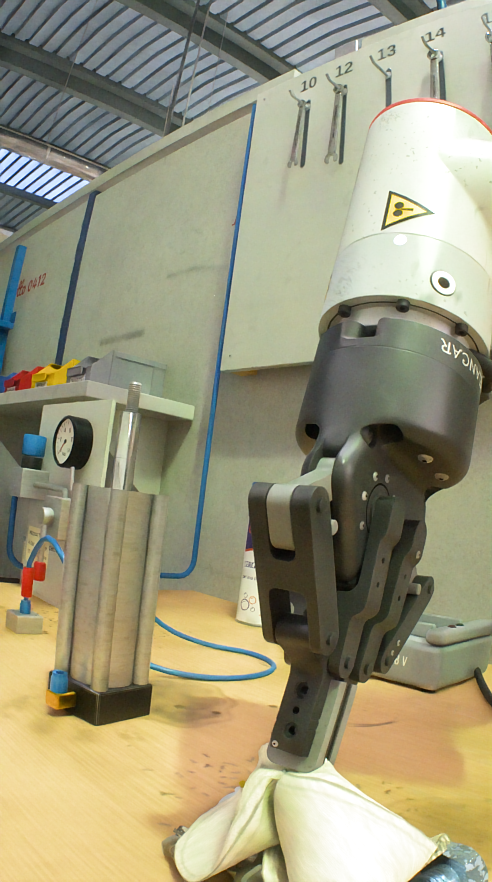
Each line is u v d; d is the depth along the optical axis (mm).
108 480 1420
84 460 772
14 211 14147
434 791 328
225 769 351
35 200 13141
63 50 7936
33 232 2145
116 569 411
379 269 252
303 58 7812
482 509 758
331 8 6655
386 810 194
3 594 800
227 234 1248
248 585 869
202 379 1225
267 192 1103
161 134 9760
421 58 873
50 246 1950
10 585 878
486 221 265
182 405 1200
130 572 426
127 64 8340
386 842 182
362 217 275
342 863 170
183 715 447
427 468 247
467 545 765
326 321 277
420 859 185
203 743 393
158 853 237
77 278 1741
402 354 234
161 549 447
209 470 1165
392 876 171
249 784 208
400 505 229
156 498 448
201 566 1137
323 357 257
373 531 225
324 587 202
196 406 1225
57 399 1153
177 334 1314
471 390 242
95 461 760
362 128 951
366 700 533
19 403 1296
